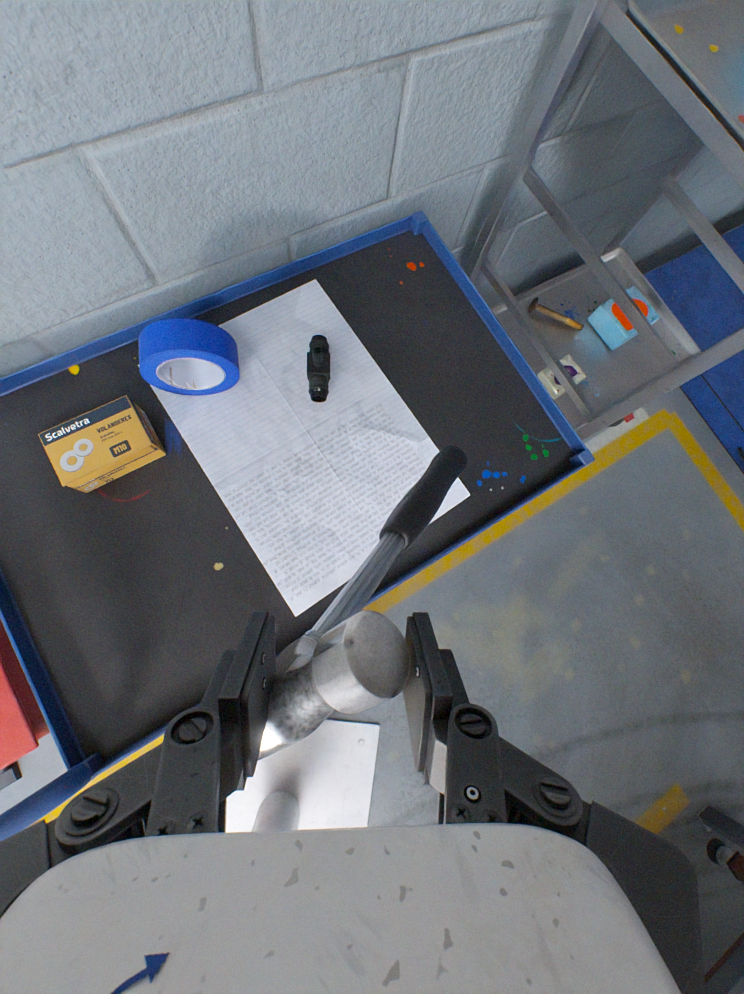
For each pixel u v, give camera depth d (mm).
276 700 133
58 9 315
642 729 1326
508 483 606
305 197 592
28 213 425
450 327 655
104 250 503
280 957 52
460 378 636
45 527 510
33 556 501
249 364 595
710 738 1349
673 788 1297
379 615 130
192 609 511
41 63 335
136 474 539
